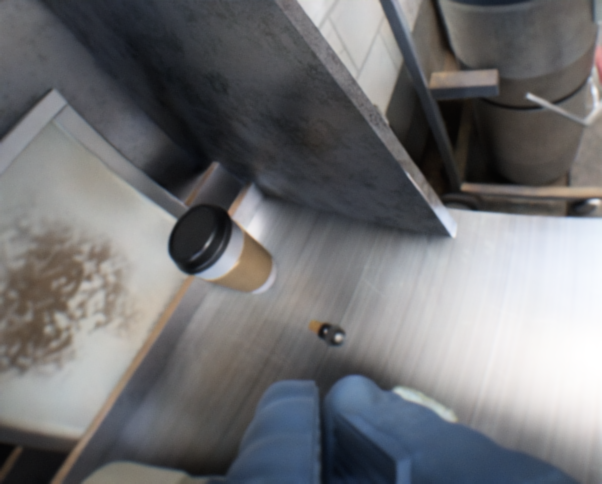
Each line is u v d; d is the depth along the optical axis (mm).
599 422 77
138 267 267
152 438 167
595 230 160
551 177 811
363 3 974
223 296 280
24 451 132
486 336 152
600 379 93
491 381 127
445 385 139
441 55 1583
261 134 244
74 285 218
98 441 159
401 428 51
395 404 64
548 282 156
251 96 208
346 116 172
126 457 154
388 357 173
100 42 294
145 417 186
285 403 65
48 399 155
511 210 881
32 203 205
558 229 179
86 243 230
